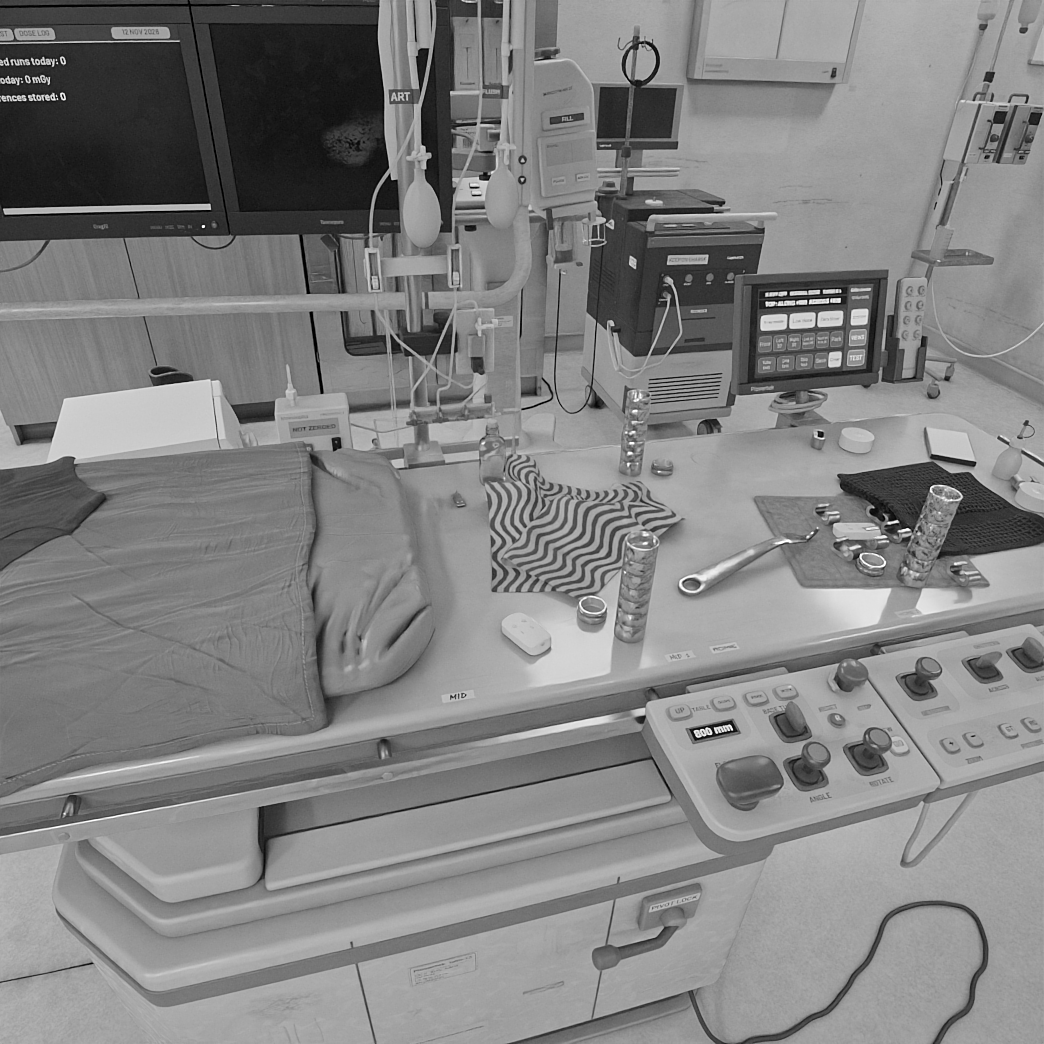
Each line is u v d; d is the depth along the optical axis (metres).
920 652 0.789
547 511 0.962
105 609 0.712
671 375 2.671
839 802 0.649
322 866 0.806
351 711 0.718
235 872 0.769
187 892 0.768
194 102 1.258
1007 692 0.752
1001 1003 1.221
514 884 0.846
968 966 1.273
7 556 0.778
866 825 1.512
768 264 3.747
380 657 0.704
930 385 3.335
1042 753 0.697
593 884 0.866
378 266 0.978
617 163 2.647
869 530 0.964
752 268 2.517
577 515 0.944
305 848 0.823
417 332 1.068
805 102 3.333
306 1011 0.865
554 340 3.677
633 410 1.054
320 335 2.866
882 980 1.254
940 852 1.461
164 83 1.239
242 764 0.696
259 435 2.918
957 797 1.571
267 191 1.356
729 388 2.766
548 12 2.452
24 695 0.624
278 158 1.327
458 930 0.841
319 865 0.807
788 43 3.094
